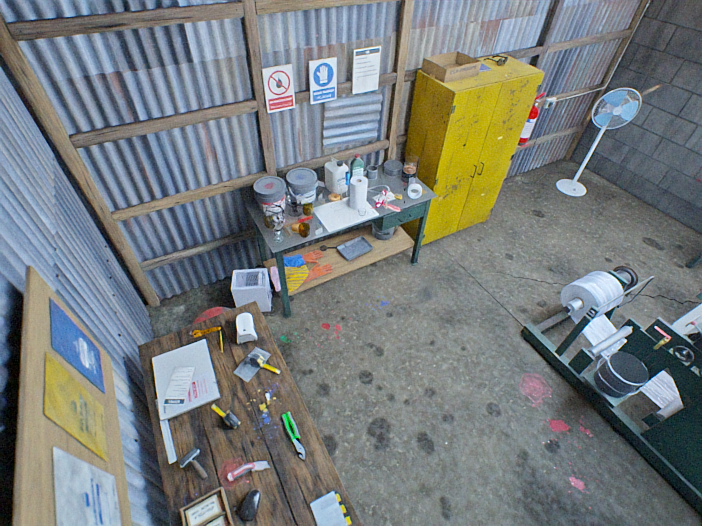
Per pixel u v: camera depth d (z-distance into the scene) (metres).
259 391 1.794
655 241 3.902
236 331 2.021
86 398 1.132
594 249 3.793
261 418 1.707
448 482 2.310
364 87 2.752
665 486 2.327
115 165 2.331
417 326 3.095
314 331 3.035
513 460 2.407
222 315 2.090
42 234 1.473
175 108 2.295
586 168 4.845
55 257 1.548
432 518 2.179
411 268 3.544
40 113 1.939
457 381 2.770
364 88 2.758
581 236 3.925
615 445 2.487
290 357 2.868
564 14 3.360
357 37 2.578
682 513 2.230
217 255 3.206
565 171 4.783
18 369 0.989
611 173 4.593
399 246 3.452
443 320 3.143
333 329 3.053
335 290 3.335
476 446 2.459
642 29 3.854
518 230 3.964
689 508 2.249
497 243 3.816
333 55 2.554
